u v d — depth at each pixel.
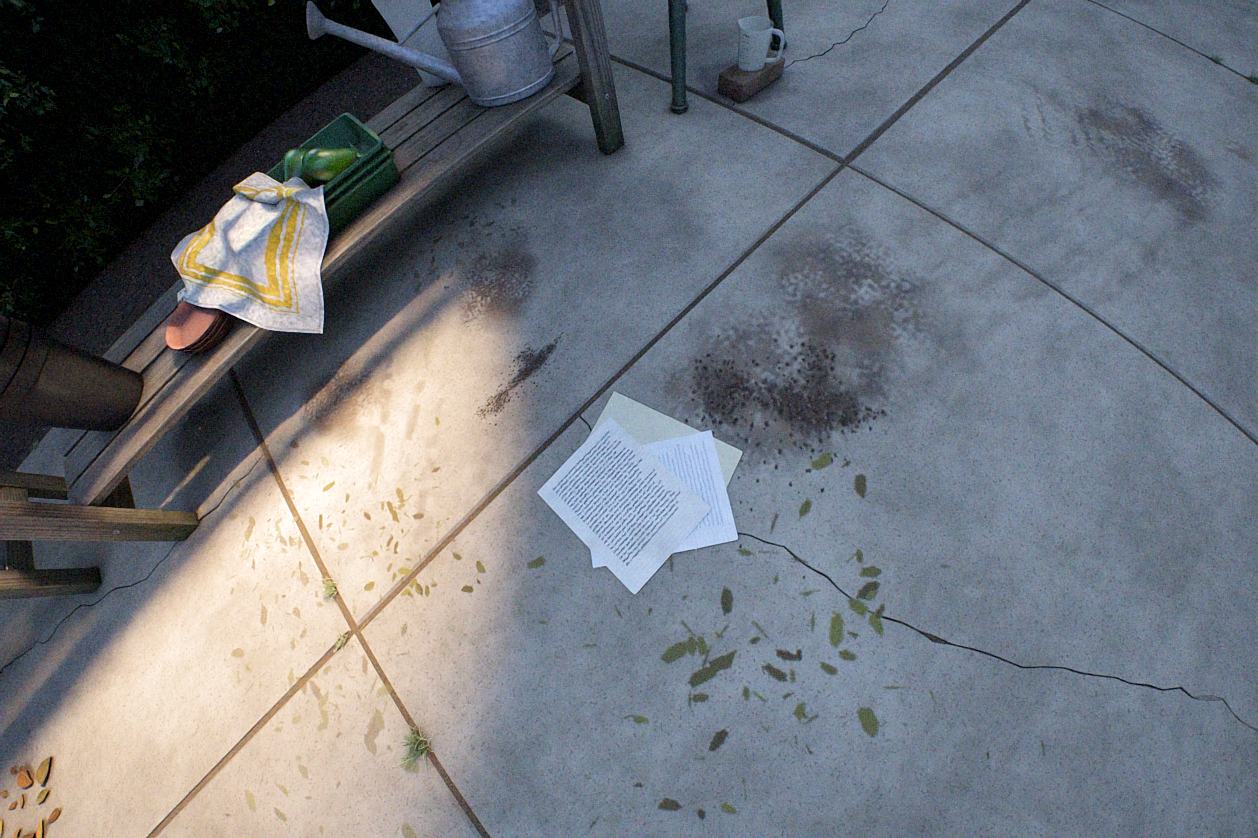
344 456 0.773
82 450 0.640
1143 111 0.806
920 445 0.629
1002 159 0.803
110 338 1.058
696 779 0.522
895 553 0.583
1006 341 0.664
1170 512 0.531
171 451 0.853
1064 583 0.529
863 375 0.680
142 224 1.226
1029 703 0.488
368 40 0.627
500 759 0.561
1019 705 0.489
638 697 0.568
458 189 0.992
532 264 0.865
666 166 0.913
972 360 0.662
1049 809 0.439
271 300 0.650
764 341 0.726
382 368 0.831
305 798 0.569
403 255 0.939
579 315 0.802
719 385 0.710
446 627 0.638
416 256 0.930
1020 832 0.436
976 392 0.643
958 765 0.479
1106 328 0.644
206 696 0.646
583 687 0.582
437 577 0.667
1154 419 0.580
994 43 0.948
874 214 0.792
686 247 0.823
